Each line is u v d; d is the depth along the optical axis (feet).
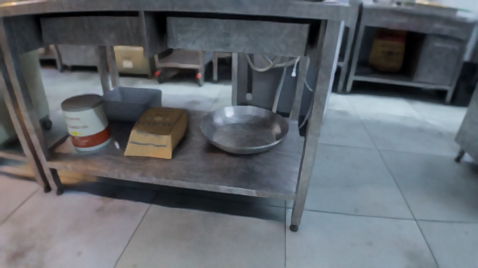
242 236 3.334
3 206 3.417
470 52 8.980
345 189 4.220
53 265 2.741
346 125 6.280
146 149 3.677
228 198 3.932
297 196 3.119
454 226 3.511
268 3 2.099
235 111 4.752
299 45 2.748
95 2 2.247
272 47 2.793
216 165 3.574
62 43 3.054
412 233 3.420
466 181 4.459
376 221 3.621
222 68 10.220
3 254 2.728
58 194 3.734
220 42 2.835
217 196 3.960
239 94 5.877
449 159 5.108
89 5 2.266
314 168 4.694
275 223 3.547
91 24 2.898
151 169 3.433
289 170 3.546
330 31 2.191
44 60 10.763
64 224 3.287
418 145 5.573
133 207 3.671
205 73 9.535
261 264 2.990
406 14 6.845
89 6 2.271
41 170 3.603
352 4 6.949
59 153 3.626
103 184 4.053
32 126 3.141
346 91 8.200
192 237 3.282
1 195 3.605
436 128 6.375
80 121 3.416
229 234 3.353
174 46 2.918
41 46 3.100
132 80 8.542
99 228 3.293
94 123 3.544
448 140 5.836
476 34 8.616
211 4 2.156
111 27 2.892
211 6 2.164
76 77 8.699
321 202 3.938
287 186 3.254
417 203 3.952
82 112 3.375
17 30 2.695
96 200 3.734
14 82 2.845
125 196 3.854
